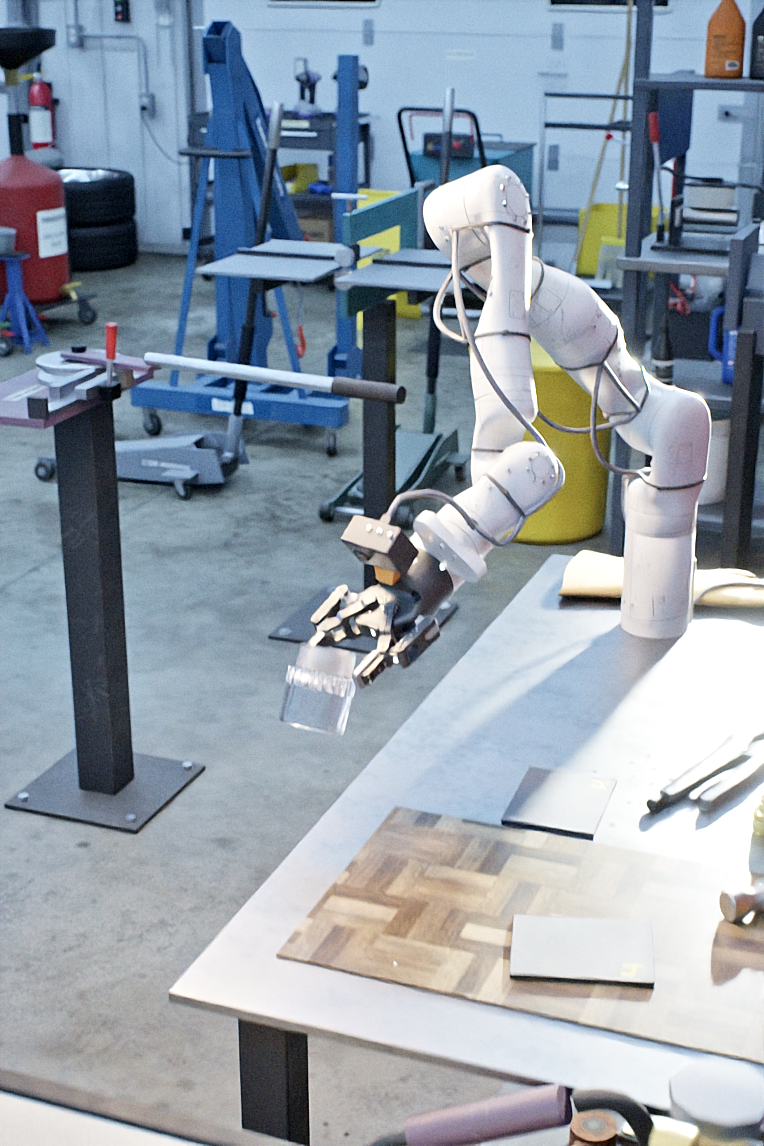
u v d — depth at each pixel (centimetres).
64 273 802.3
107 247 943.9
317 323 822.5
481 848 177.6
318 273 416.9
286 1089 159.0
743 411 421.5
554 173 896.7
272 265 426.9
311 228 899.0
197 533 537.0
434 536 180.7
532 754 198.5
